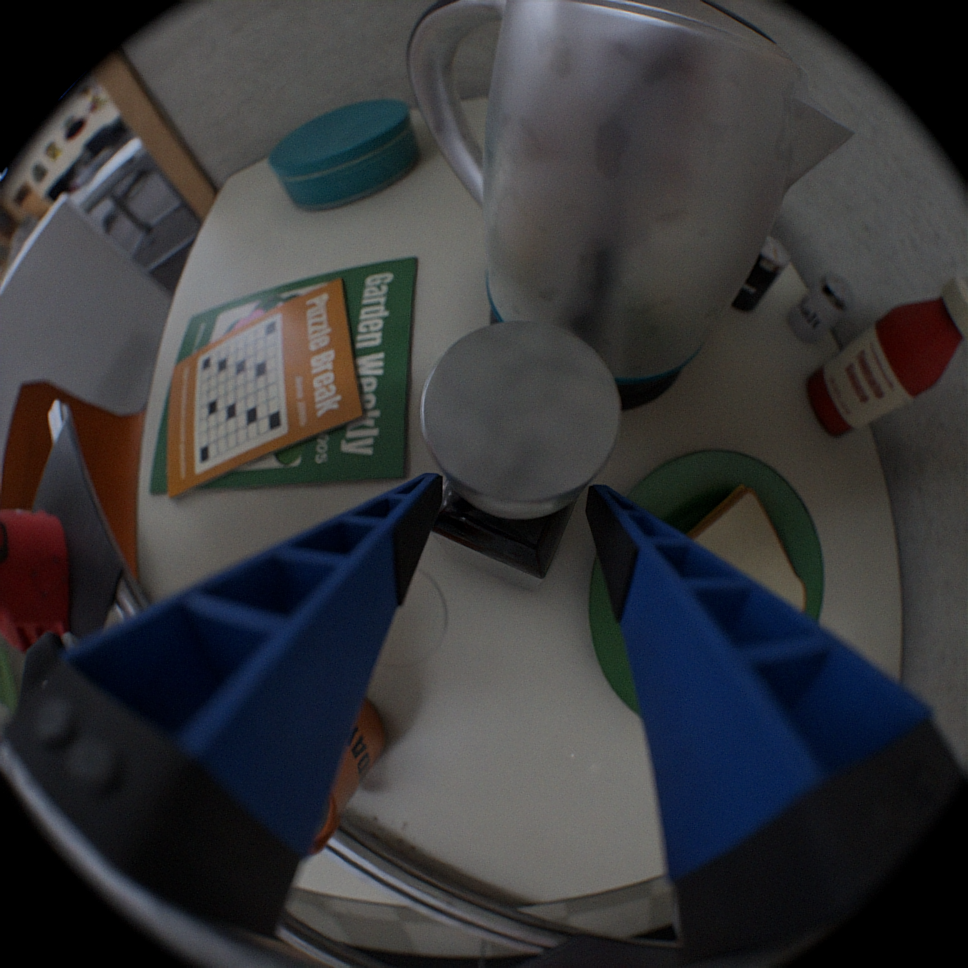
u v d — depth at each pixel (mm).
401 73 336
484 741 217
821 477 232
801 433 242
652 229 106
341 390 268
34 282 375
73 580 228
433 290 291
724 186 80
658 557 53
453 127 167
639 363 191
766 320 265
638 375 205
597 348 184
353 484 260
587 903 682
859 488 226
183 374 292
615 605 65
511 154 108
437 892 167
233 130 336
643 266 123
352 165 282
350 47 261
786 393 250
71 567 232
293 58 247
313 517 258
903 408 201
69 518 244
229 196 380
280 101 321
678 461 229
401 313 283
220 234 354
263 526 259
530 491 69
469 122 363
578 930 156
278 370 278
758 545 197
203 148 340
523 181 115
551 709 219
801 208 243
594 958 121
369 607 51
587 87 65
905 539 213
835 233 213
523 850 192
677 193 88
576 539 241
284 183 297
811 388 239
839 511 225
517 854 192
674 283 128
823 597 212
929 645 158
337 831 185
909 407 192
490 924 149
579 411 71
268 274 318
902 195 99
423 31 89
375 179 312
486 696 224
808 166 66
